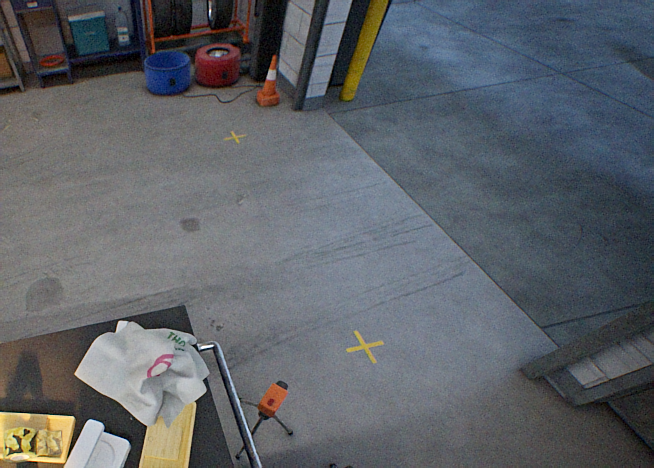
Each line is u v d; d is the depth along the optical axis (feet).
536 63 11.055
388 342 5.791
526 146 8.624
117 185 8.652
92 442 1.742
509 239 6.928
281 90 10.981
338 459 4.819
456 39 12.414
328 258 6.910
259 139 9.468
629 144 8.440
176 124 10.160
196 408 2.162
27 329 6.345
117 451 1.980
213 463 1.976
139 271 6.994
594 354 4.665
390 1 9.199
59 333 2.533
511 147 8.635
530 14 13.325
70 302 6.644
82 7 11.268
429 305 6.157
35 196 8.584
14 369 2.387
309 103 10.084
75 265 7.186
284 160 8.856
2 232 7.894
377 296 6.328
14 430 1.905
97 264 7.167
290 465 4.810
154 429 2.050
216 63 10.757
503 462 4.684
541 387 5.227
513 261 6.609
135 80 11.977
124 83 11.892
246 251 7.141
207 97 10.992
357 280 6.560
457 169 8.265
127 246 7.416
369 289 6.426
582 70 10.634
